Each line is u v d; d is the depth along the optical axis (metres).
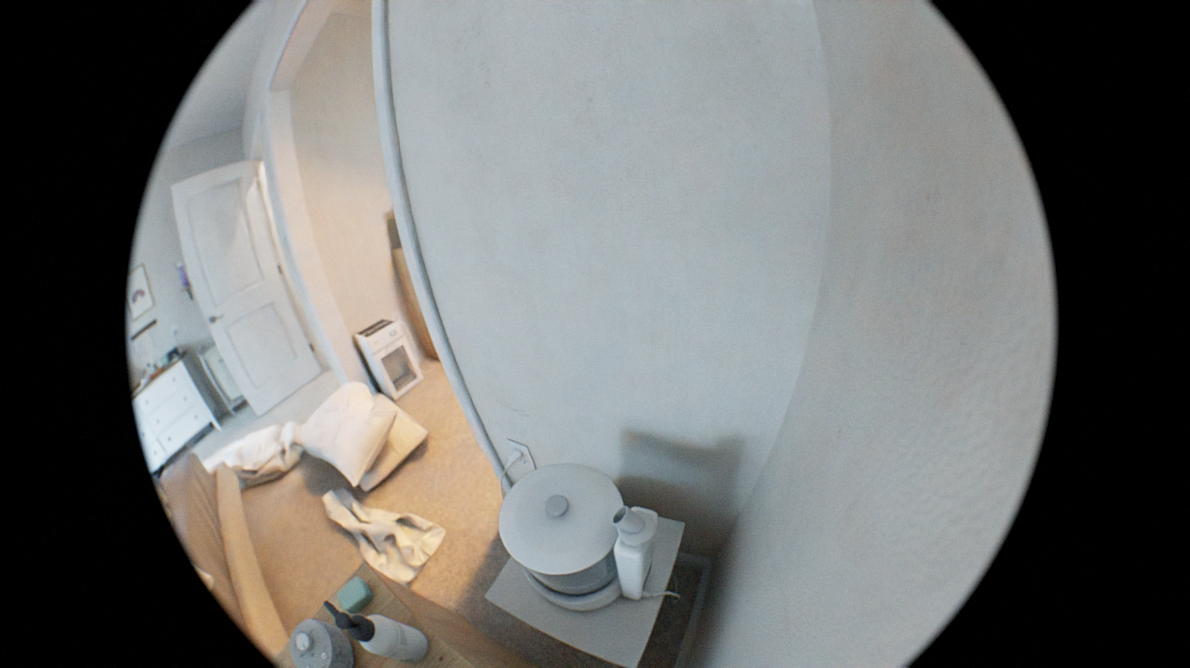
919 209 0.089
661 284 0.355
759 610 0.197
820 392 0.236
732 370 0.364
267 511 0.724
